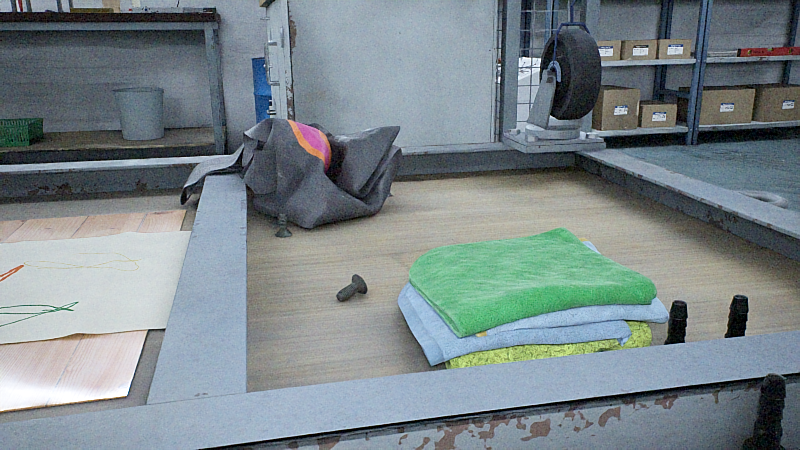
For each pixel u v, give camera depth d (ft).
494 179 2.749
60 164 2.513
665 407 0.949
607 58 14.280
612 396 0.933
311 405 0.918
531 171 2.886
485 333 1.191
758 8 16.067
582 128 6.622
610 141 15.611
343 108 6.150
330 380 1.221
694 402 0.957
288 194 2.132
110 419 0.894
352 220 2.203
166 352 1.072
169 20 11.168
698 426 0.970
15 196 2.544
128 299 1.573
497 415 0.895
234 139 14.353
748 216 1.779
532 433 0.914
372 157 2.217
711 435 0.980
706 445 0.983
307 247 1.943
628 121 14.680
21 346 1.357
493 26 6.242
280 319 1.474
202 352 1.070
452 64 6.252
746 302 1.181
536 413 0.907
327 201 2.084
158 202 2.450
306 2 5.844
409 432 0.874
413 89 6.238
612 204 2.358
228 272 1.411
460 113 6.392
